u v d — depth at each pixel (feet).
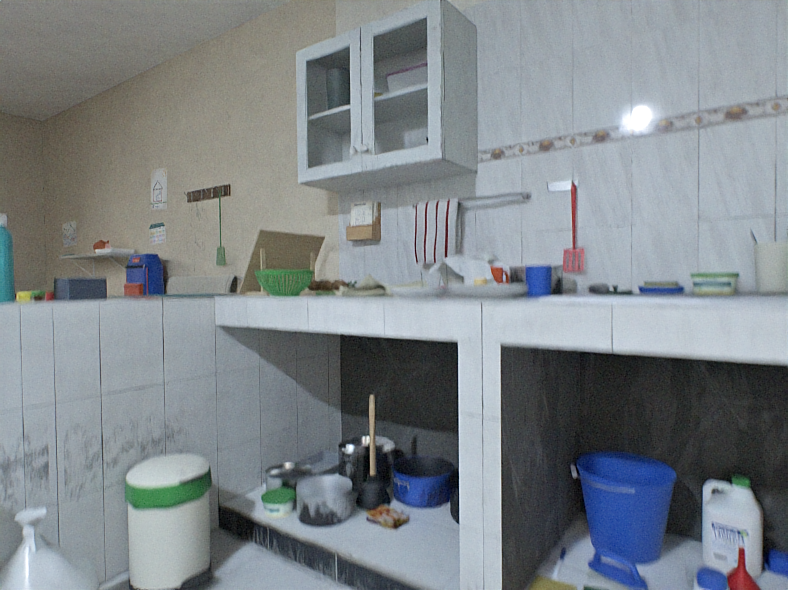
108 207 12.906
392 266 7.705
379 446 7.483
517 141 6.492
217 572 5.475
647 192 5.625
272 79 9.174
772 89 4.954
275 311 5.738
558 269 5.674
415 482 6.249
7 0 8.771
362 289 6.219
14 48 10.541
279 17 9.025
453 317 4.391
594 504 5.123
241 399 6.757
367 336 8.028
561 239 6.195
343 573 5.232
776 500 5.019
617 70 5.774
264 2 8.918
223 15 9.335
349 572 5.183
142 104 11.815
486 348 4.217
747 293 4.845
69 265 14.334
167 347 5.892
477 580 4.321
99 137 13.093
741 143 5.111
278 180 9.149
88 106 13.407
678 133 5.434
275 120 9.155
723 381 5.253
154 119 11.528
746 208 5.101
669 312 3.416
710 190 5.277
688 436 5.452
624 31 5.721
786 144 4.902
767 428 5.046
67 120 14.170
